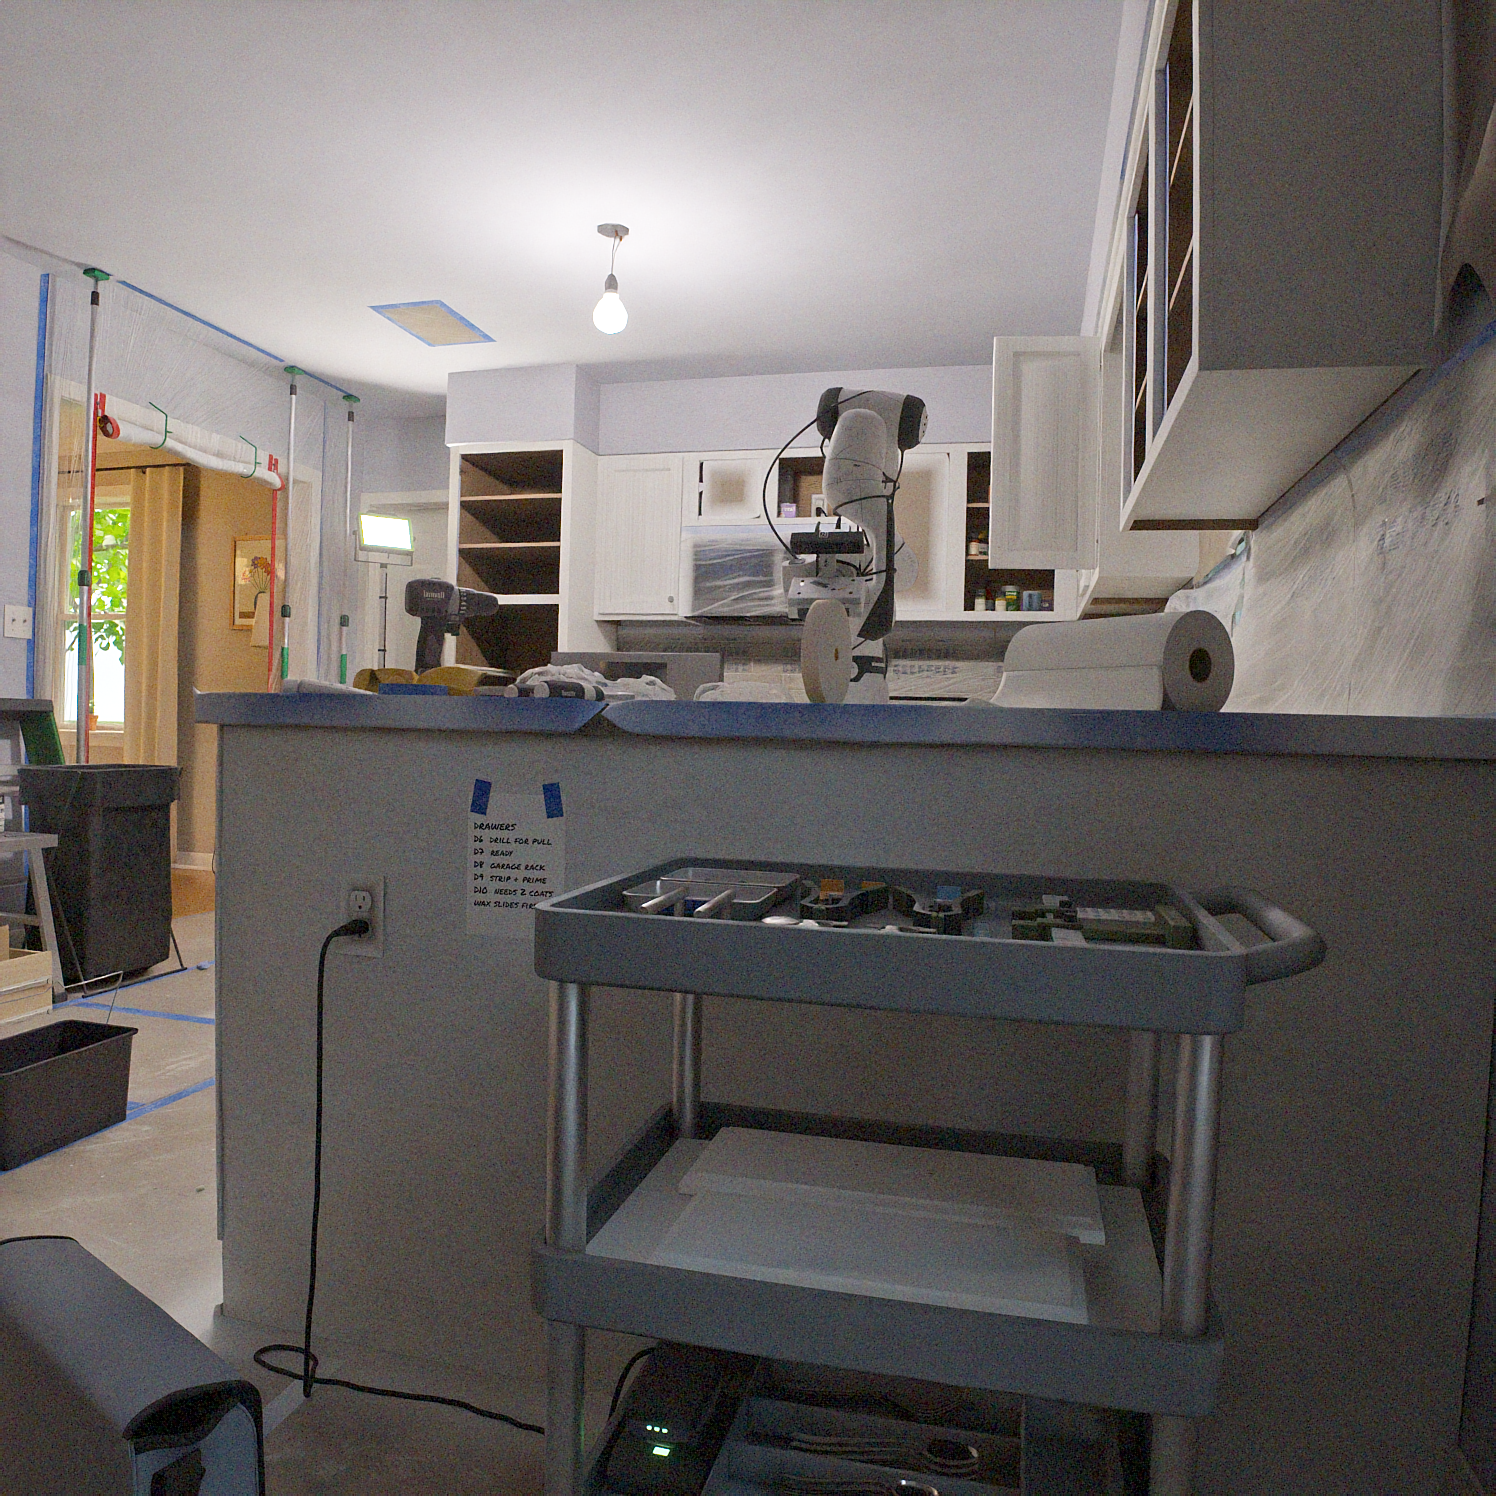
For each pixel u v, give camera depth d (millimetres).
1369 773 1180
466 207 3310
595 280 3866
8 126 2798
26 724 3740
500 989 1433
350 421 5321
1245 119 1383
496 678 5460
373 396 5328
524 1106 1427
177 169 3060
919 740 1272
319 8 2336
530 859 1419
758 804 1346
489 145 2937
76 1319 960
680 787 1370
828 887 1198
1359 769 1182
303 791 1501
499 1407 1366
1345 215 1356
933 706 1266
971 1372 802
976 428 4674
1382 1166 1179
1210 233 1397
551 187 3177
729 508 4981
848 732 1291
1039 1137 1172
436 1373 1435
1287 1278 1204
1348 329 1358
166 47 2468
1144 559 3251
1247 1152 1214
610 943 866
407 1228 1472
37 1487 947
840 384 4813
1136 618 1368
